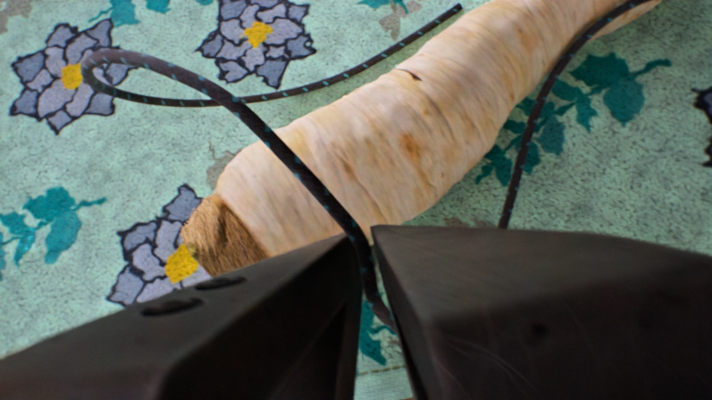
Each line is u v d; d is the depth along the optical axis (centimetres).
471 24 16.2
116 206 19.6
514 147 18.1
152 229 19.1
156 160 19.9
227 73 20.6
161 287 18.4
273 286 6.4
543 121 18.2
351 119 15.1
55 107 21.3
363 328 17.0
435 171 15.3
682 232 16.5
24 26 22.8
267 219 14.5
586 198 17.2
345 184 14.6
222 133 19.9
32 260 19.3
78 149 20.5
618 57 18.6
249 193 14.6
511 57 15.8
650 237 16.6
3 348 18.4
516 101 16.8
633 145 17.6
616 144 17.6
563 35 16.6
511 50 15.8
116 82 21.2
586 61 18.7
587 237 5.3
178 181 19.5
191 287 7.2
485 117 15.6
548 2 16.4
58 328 18.4
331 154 14.7
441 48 15.9
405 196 15.2
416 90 15.2
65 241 19.4
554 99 18.4
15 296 19.0
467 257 5.7
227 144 19.7
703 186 16.9
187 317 5.5
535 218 17.3
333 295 8.8
